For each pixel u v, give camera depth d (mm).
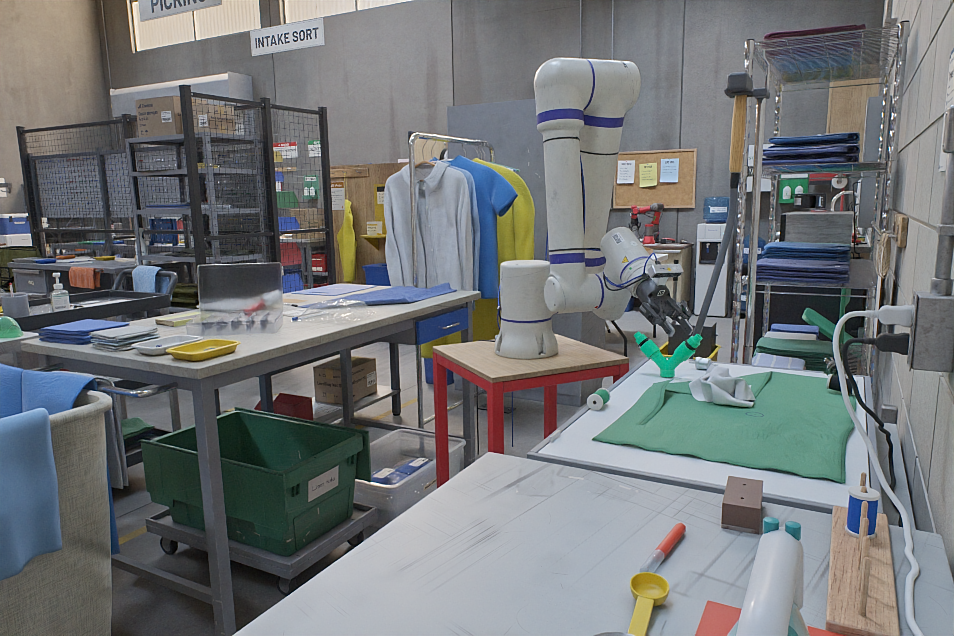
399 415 4022
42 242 6641
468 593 711
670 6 7062
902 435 1489
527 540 818
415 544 813
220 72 10239
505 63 8037
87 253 11477
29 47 10455
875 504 774
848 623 628
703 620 652
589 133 1891
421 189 3288
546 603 691
